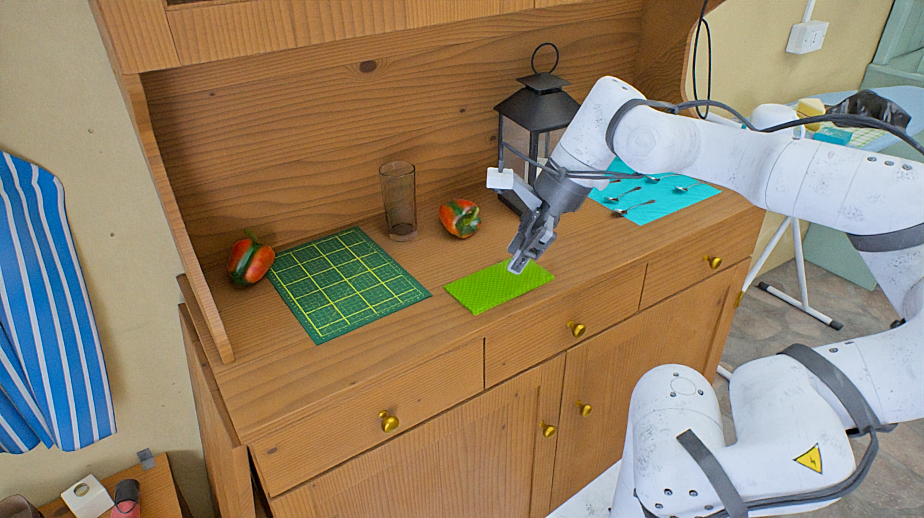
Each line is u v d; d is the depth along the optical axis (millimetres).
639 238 1167
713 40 1636
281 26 715
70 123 891
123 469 1235
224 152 1026
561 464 1365
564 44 1332
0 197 835
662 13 1373
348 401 873
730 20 1635
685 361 1496
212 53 687
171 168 990
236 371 879
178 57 670
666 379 650
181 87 940
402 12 791
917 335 528
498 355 1027
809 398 552
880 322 2291
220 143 1015
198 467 1343
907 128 1713
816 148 606
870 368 546
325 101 1084
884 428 545
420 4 800
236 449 821
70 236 955
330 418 869
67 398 991
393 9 782
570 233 1188
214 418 930
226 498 1036
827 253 2561
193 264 892
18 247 867
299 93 1050
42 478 1143
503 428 1165
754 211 1288
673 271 1227
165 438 1257
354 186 1204
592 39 1371
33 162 889
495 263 1104
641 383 675
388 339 932
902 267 637
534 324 1042
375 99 1138
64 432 1014
